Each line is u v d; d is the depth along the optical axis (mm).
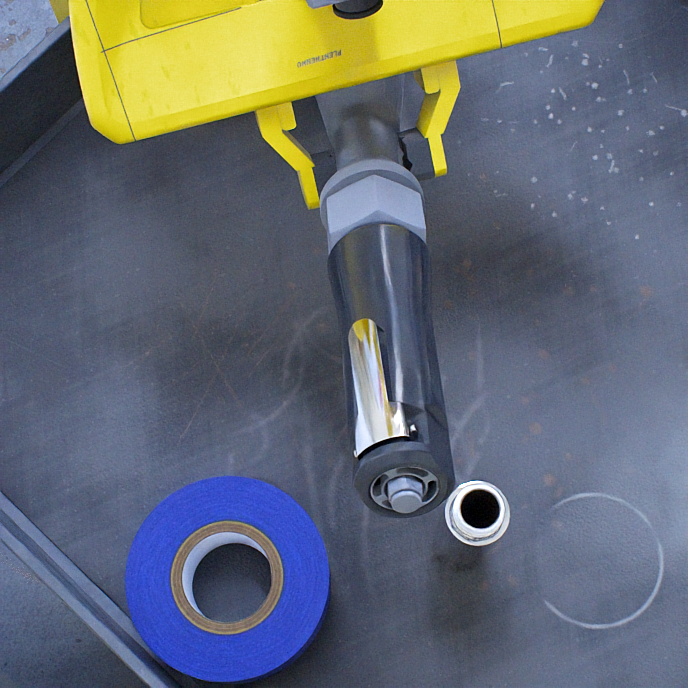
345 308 485
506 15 528
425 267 499
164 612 623
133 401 690
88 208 715
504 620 662
